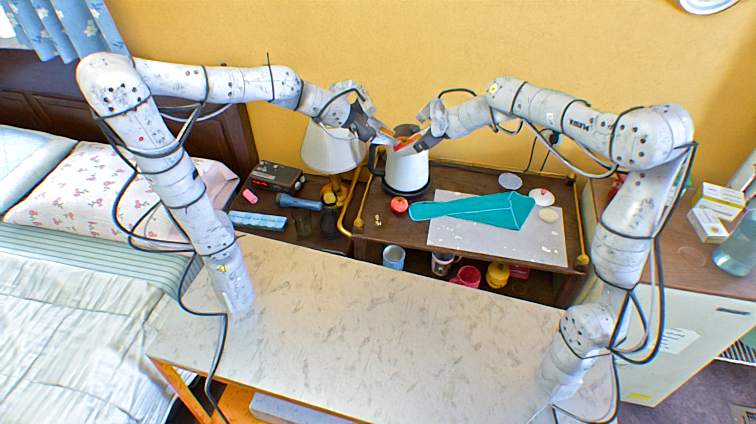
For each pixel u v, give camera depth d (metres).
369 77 1.583
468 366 1.169
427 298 1.306
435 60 1.489
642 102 1.453
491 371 1.161
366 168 1.896
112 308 1.417
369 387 1.128
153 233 1.601
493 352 1.196
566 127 0.798
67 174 1.710
